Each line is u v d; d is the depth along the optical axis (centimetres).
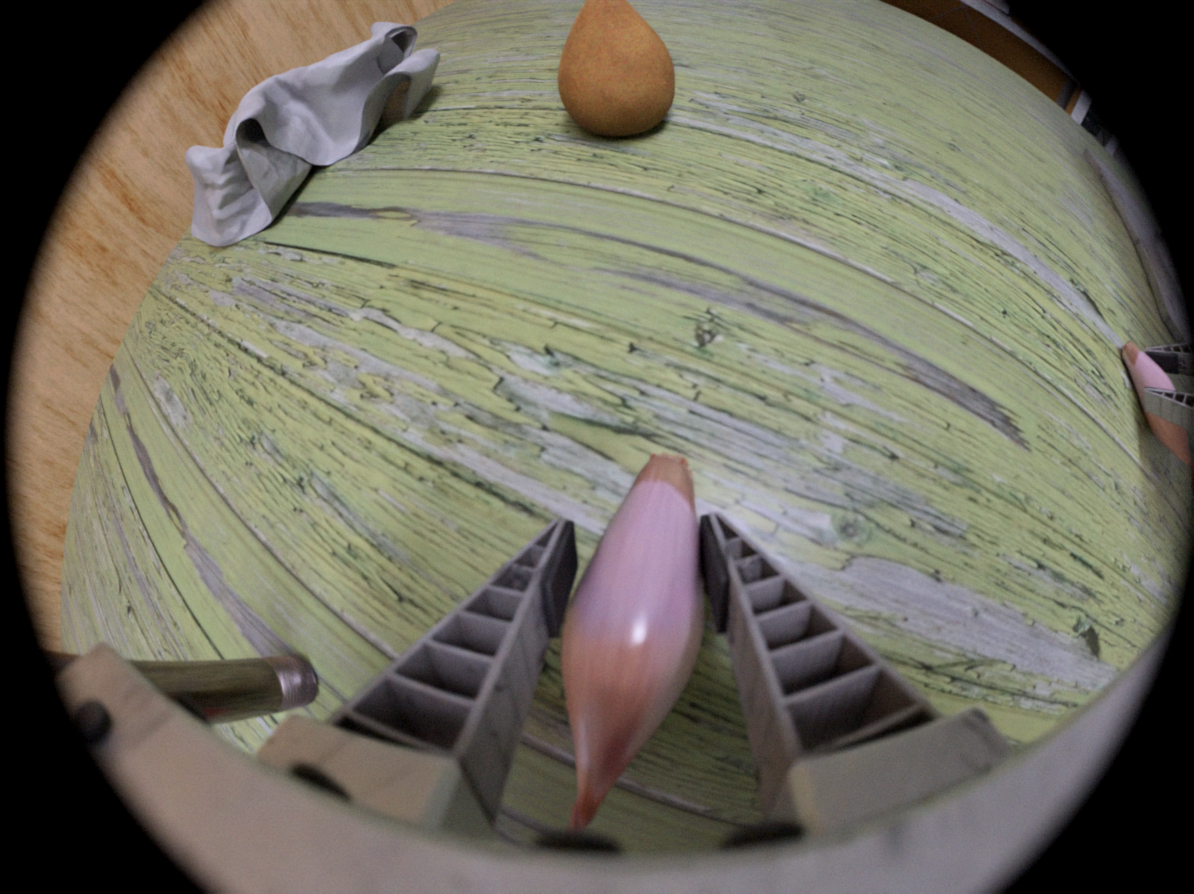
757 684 5.3
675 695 8.7
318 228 19.6
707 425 13.3
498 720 5.2
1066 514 10.3
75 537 17.4
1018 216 14.8
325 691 12.0
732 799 9.7
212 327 19.0
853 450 12.5
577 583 12.4
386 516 13.7
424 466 14.1
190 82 15.4
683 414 13.5
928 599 10.7
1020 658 9.2
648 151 17.7
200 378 17.8
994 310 13.3
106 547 15.9
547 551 9.4
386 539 13.5
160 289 23.7
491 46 25.9
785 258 14.9
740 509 12.5
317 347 16.5
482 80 23.0
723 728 10.6
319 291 17.7
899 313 13.7
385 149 21.4
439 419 14.5
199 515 15.0
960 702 9.3
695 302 14.7
